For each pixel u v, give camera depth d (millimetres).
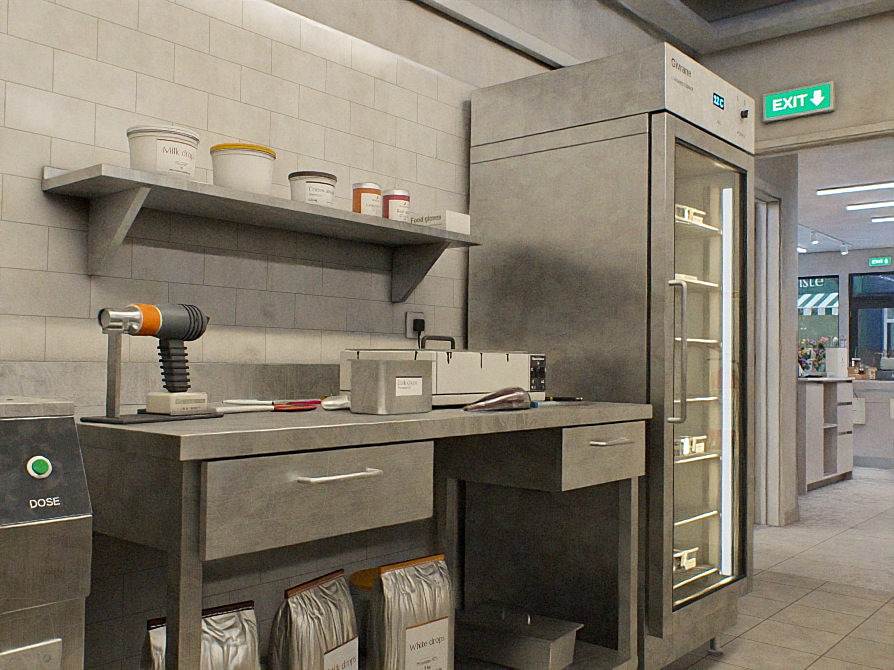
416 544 2787
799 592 3803
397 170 2737
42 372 1841
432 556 2101
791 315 5578
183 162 1882
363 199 2368
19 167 1836
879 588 3886
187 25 2155
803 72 4114
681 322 2454
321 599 1841
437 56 2903
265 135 2338
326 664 1788
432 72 2873
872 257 14176
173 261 2117
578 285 2655
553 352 2706
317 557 2464
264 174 2039
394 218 2458
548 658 2191
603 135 2615
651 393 2483
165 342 1556
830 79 4031
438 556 2115
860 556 4543
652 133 2510
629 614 2344
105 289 1981
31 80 1857
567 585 2644
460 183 2980
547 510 2701
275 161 2363
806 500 6415
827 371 7593
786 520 5436
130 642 2019
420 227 2416
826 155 7992
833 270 14570
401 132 2753
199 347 2171
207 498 1287
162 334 1538
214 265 2208
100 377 1940
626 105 2566
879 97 3889
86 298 1946
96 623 1956
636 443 2321
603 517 2570
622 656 2353
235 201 1959
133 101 2040
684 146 2597
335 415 1724
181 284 2134
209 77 2203
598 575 2574
